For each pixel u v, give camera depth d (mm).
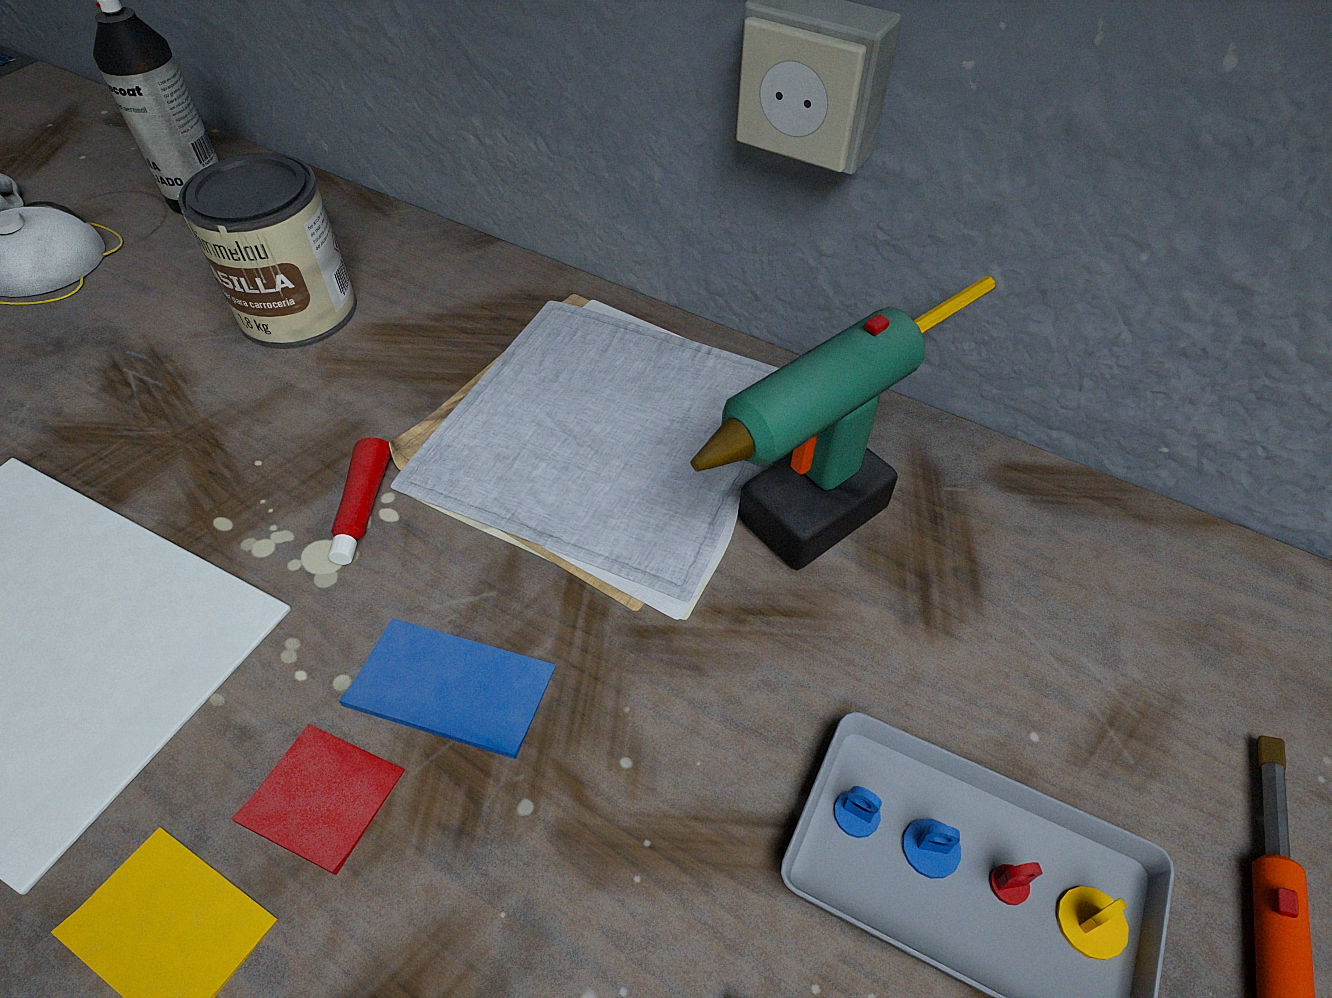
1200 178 528
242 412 743
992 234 622
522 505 675
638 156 742
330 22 826
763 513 629
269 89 945
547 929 491
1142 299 597
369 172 952
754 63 575
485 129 815
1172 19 481
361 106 885
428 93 822
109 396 755
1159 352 617
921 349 559
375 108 876
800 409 515
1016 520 673
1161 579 639
